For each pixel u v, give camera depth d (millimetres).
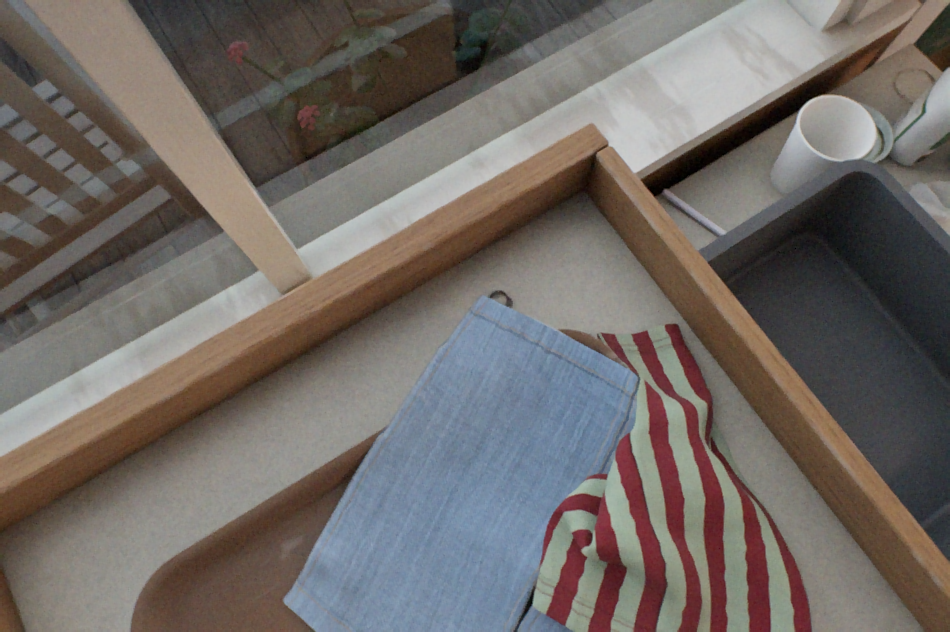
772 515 504
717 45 797
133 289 701
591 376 493
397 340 551
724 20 809
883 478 717
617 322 554
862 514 465
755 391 508
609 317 556
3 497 455
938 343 736
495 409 493
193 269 708
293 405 534
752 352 481
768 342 480
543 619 448
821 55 789
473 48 1505
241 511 508
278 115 1380
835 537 498
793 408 471
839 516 496
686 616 430
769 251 798
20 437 652
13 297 1334
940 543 654
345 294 495
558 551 451
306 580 463
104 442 472
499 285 566
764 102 788
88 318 691
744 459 517
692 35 802
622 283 565
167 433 523
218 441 525
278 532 478
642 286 564
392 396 535
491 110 770
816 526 501
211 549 461
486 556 466
